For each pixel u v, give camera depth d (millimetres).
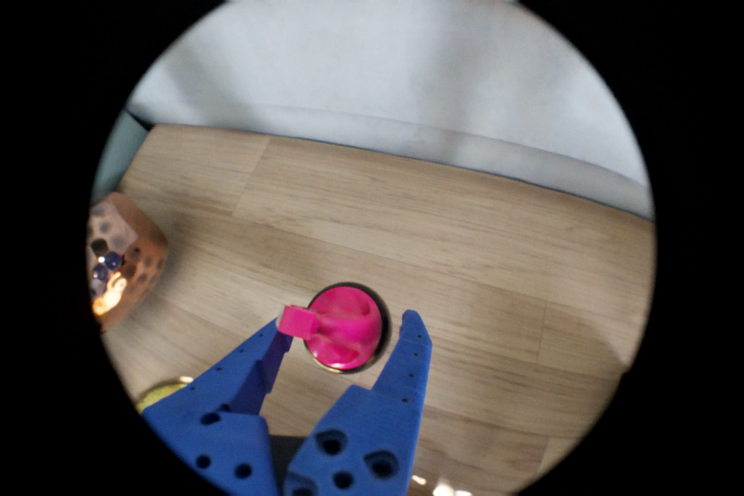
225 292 195
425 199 202
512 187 197
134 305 172
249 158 236
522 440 142
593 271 169
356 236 198
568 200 188
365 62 134
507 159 184
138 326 194
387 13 104
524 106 128
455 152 196
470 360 162
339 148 227
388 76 138
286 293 190
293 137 241
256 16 118
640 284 161
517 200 193
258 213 215
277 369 93
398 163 215
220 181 231
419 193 204
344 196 211
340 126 207
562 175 177
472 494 134
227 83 176
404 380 72
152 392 171
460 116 150
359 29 115
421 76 132
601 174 160
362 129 203
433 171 209
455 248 187
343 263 192
